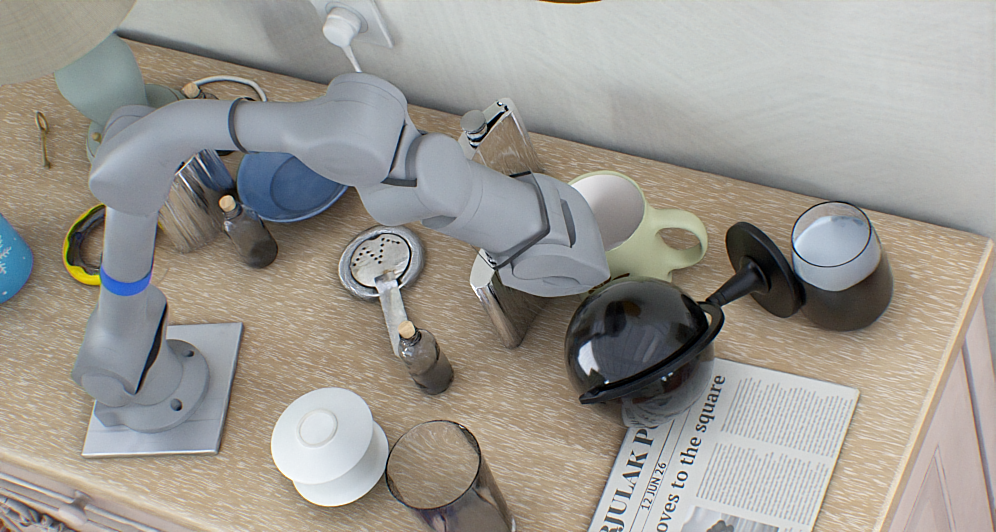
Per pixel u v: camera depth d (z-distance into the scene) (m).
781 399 1.867
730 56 1.874
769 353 1.906
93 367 1.937
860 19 1.737
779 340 1.911
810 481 1.813
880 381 1.858
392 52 2.155
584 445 1.907
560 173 2.092
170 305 2.139
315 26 2.182
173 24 2.330
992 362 2.152
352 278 2.077
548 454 1.913
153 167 1.628
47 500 2.299
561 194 1.743
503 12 1.986
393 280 2.058
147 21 2.353
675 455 1.866
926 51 1.734
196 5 2.263
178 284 2.152
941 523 2.093
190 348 2.073
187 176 2.094
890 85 1.800
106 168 1.643
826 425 1.840
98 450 2.050
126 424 2.048
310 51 2.236
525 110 2.134
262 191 2.174
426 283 2.062
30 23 1.957
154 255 2.183
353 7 2.092
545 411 1.940
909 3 1.687
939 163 1.872
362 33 2.131
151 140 1.611
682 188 2.039
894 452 1.815
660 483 1.854
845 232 1.862
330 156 1.547
